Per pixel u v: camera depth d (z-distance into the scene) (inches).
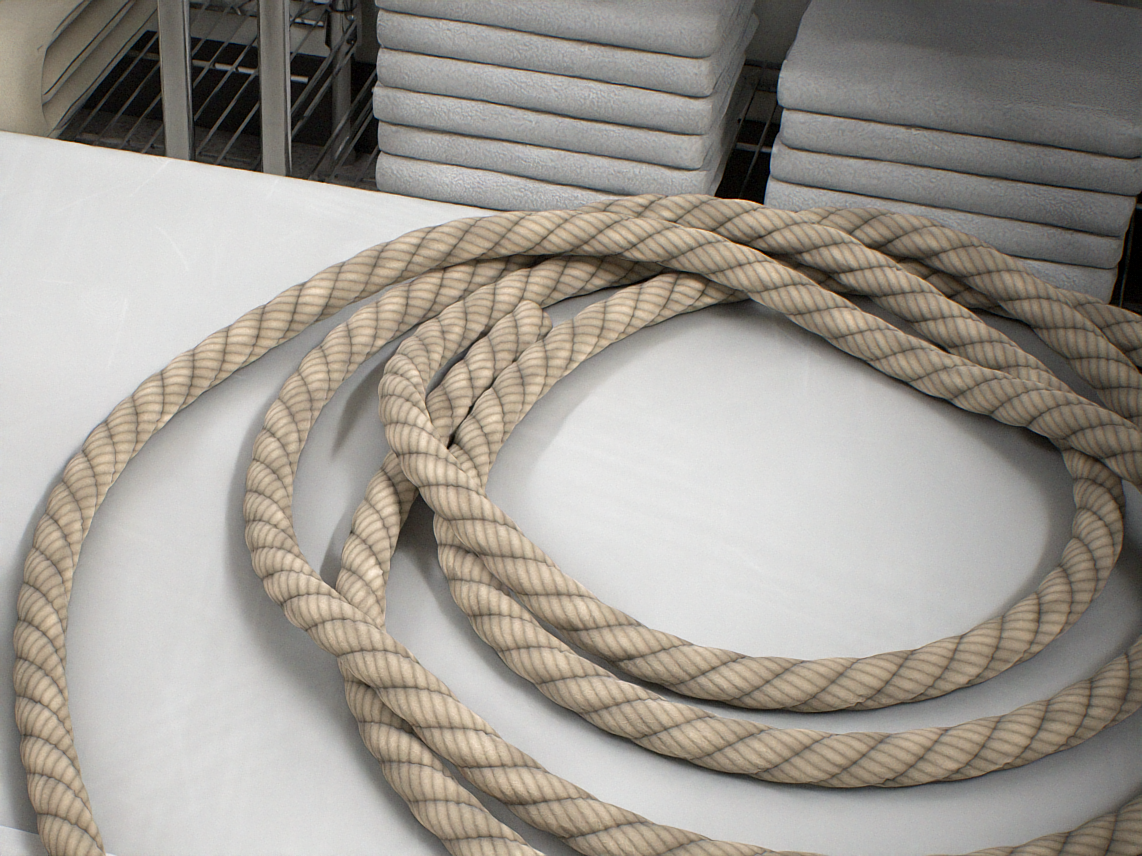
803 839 15.76
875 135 72.03
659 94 73.51
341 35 89.08
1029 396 18.57
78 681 17.02
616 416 19.38
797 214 20.29
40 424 19.38
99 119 95.80
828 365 19.89
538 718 16.67
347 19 88.70
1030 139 70.58
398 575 17.87
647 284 20.19
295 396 18.99
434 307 20.28
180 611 17.59
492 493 18.62
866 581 17.76
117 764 16.37
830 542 18.12
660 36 72.07
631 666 16.72
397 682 15.98
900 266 20.09
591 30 72.67
